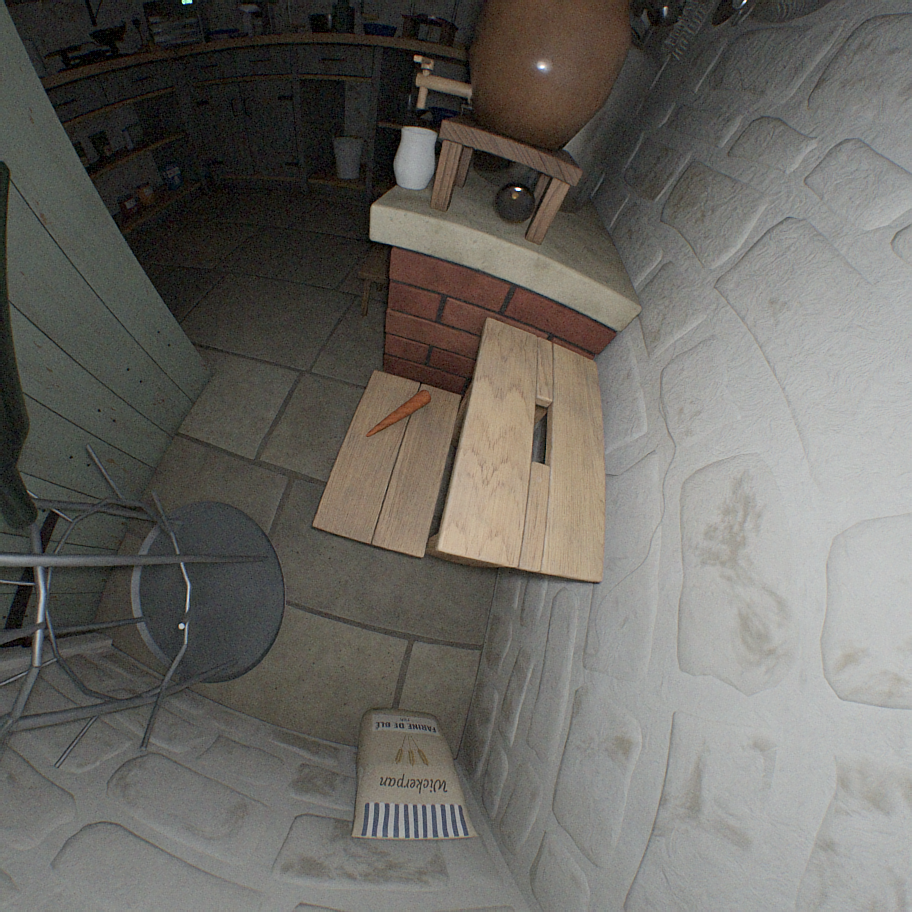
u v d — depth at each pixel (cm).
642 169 39.7
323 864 17.0
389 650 58.7
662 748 15.8
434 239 36.7
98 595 42.2
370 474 51.3
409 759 35.0
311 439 74.1
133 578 47.3
